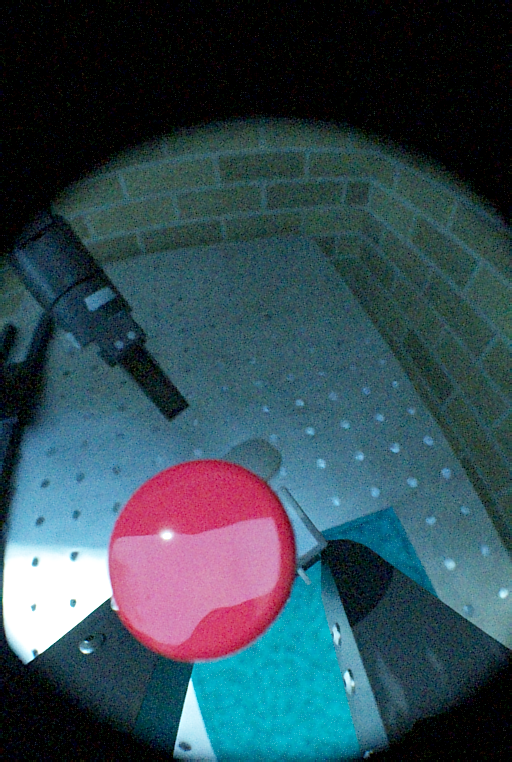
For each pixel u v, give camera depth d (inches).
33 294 7.49
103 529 12.43
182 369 17.39
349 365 17.58
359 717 2.18
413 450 14.38
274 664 9.72
